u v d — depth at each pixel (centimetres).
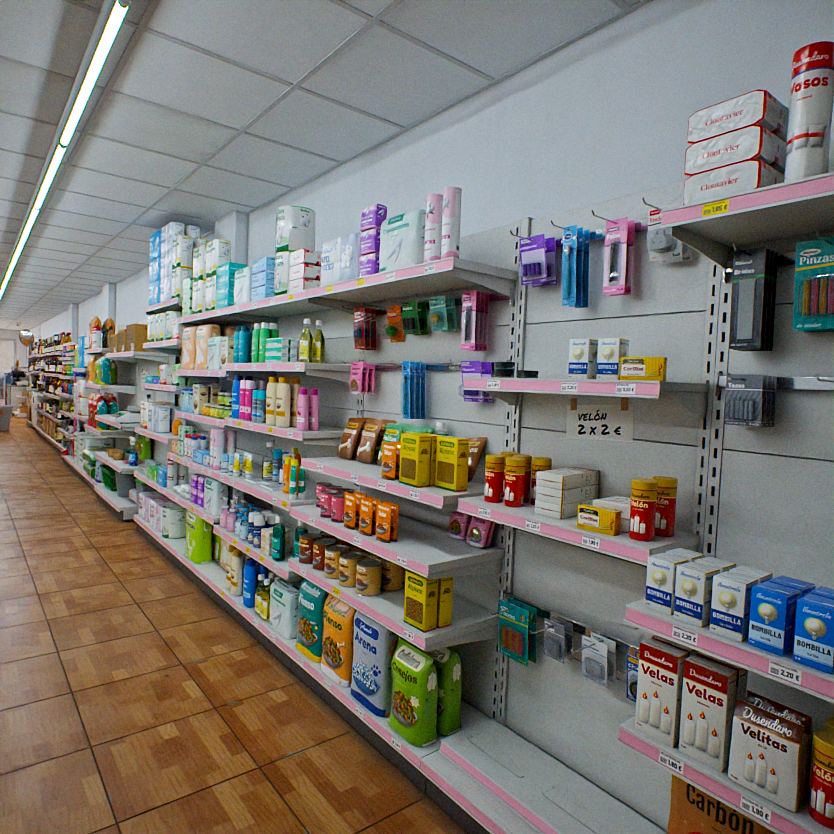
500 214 233.7
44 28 211.2
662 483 150.2
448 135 258.6
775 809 107.5
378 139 295.3
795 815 106.2
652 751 126.7
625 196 172.8
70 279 786.5
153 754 208.0
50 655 277.2
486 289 216.8
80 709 233.9
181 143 310.7
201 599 354.6
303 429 272.0
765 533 141.7
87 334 710.4
